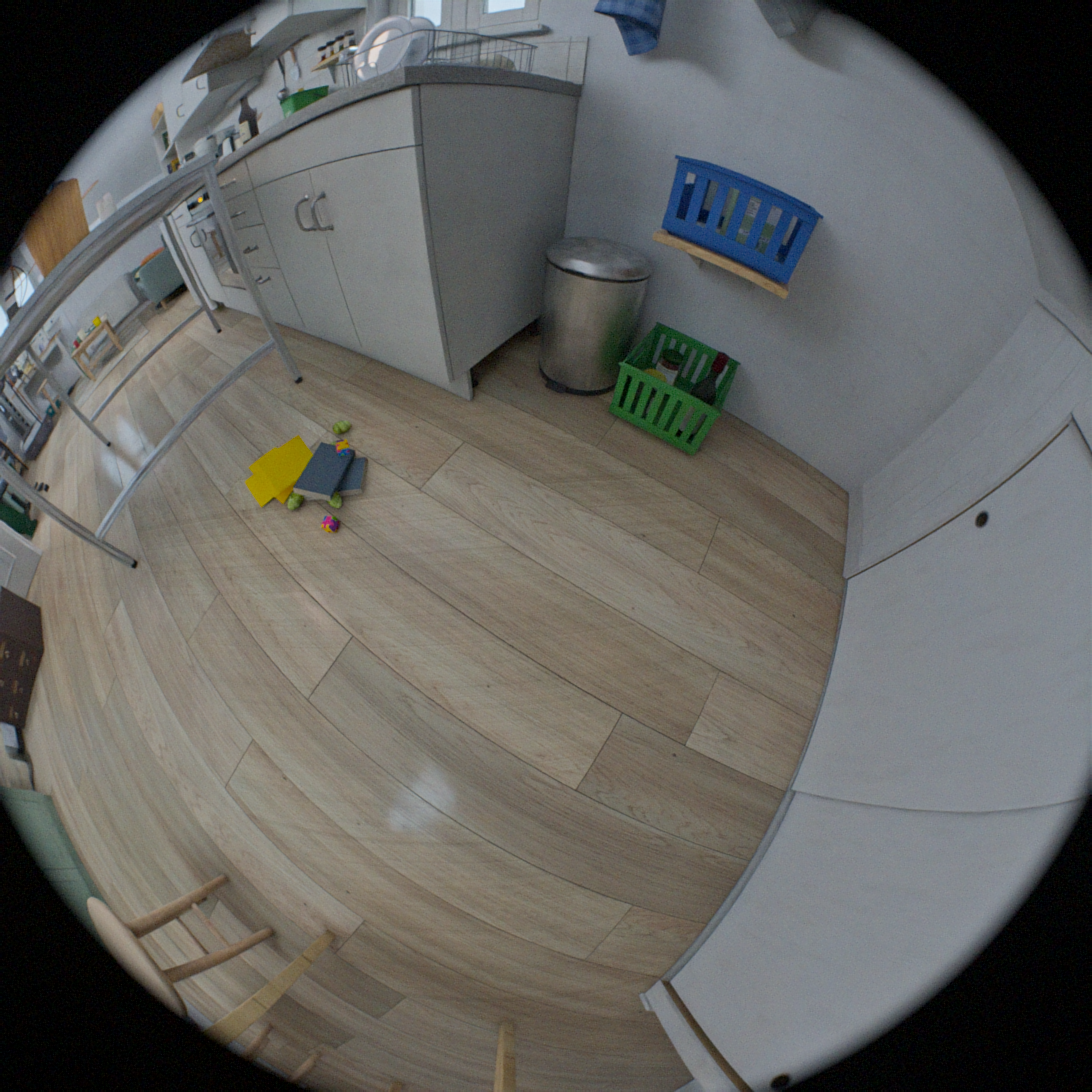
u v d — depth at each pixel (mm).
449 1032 235
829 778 496
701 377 1038
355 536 811
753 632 763
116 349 1448
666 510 896
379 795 562
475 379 1060
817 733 626
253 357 825
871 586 709
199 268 1037
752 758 629
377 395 1026
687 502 912
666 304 911
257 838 454
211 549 758
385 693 661
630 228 758
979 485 379
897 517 686
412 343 817
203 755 516
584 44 276
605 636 747
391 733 625
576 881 507
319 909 398
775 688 702
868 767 415
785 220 376
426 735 632
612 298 751
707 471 965
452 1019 268
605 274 689
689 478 948
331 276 723
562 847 543
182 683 584
